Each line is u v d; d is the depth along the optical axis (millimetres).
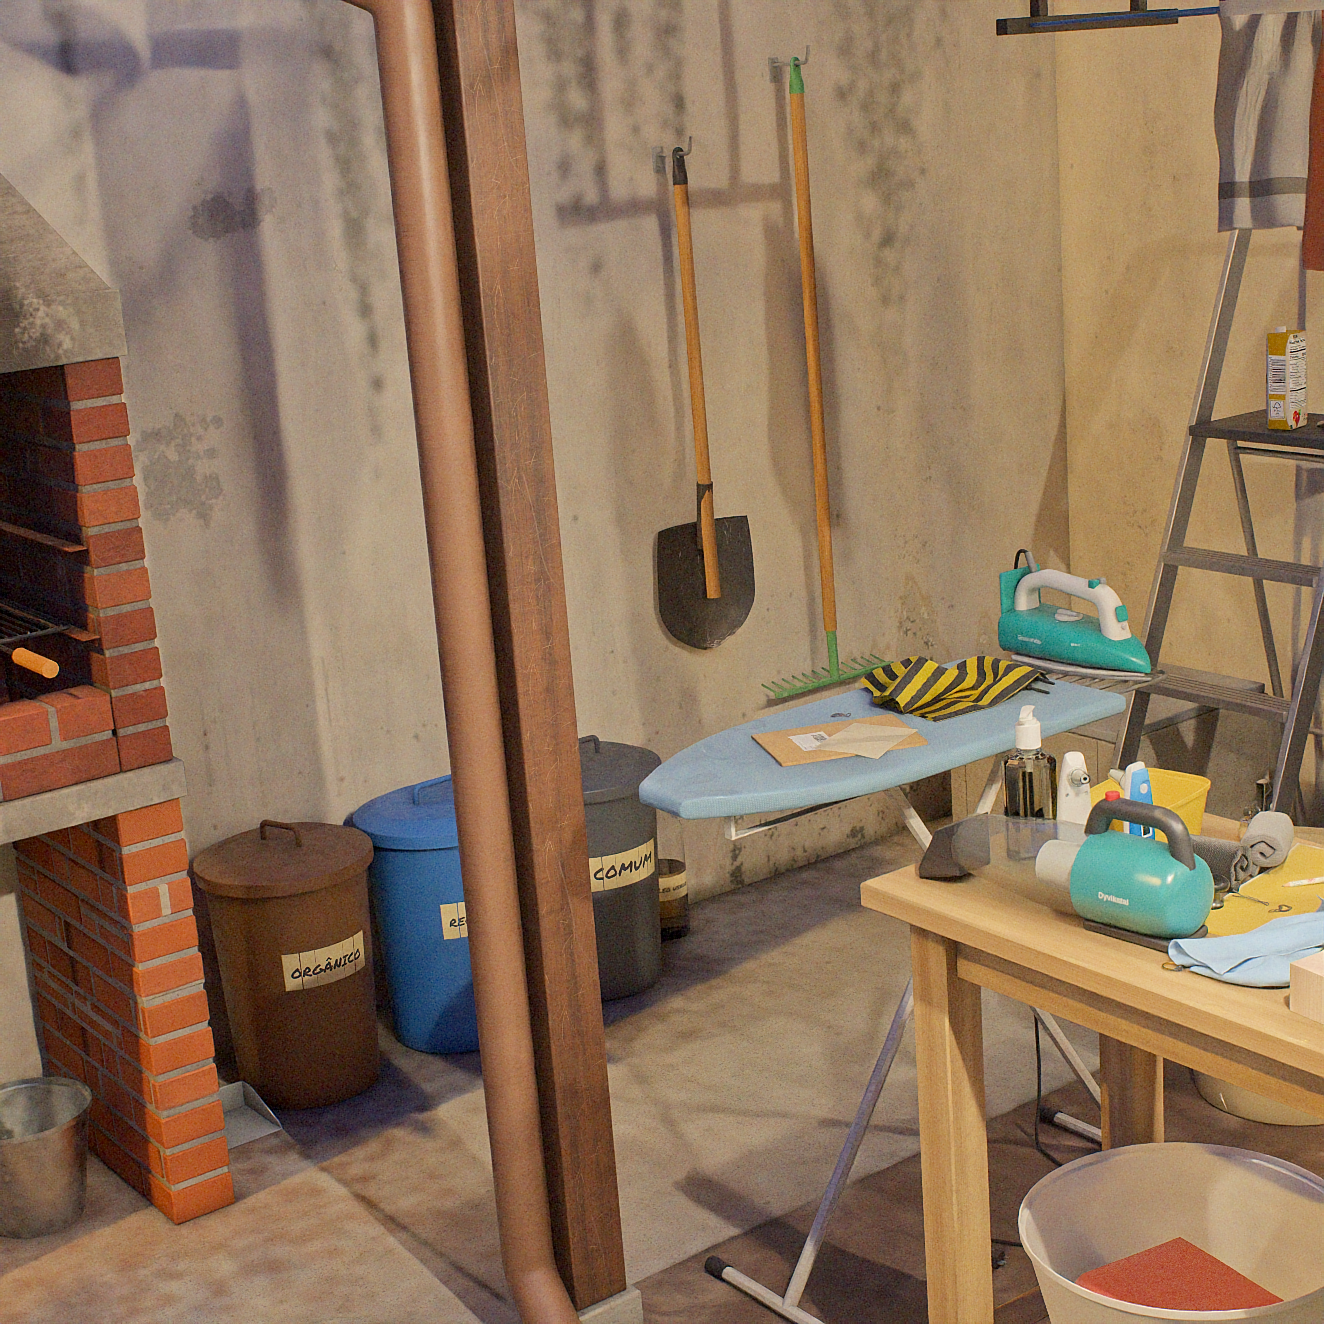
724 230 4601
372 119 4073
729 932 4665
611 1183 3142
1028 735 2588
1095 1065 3923
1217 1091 3712
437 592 2868
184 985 3538
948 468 5100
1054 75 5100
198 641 4034
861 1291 3254
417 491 4260
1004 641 3385
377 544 4226
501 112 2749
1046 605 3412
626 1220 3511
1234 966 2263
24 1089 3722
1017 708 3120
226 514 4026
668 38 4438
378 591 4244
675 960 4539
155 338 3889
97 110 3758
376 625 4254
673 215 4517
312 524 4135
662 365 4562
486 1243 3473
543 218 4330
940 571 5138
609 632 4592
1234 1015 2174
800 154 4583
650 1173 3657
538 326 2834
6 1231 3594
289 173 3991
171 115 3839
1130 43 4906
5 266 3204
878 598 5034
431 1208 3596
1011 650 3383
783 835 4977
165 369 3909
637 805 4287
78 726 3359
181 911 3518
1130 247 5032
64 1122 3722
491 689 2906
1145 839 2373
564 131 4327
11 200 3246
